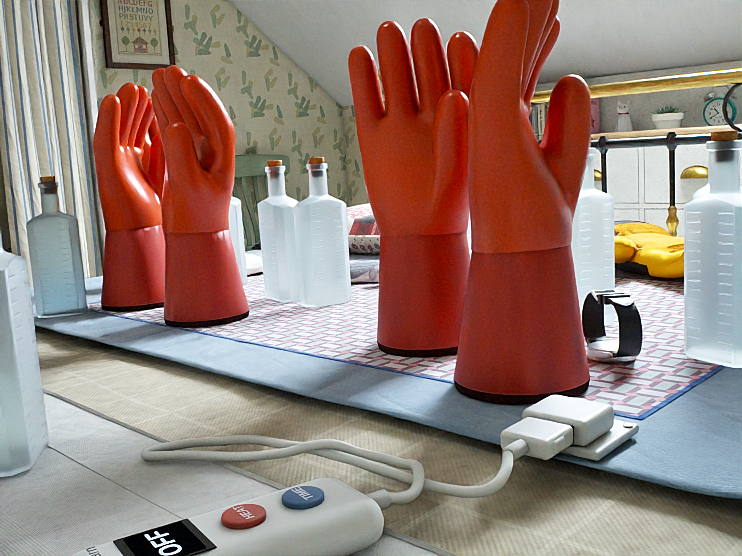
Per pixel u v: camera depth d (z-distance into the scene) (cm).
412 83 69.5
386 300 70.6
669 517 38.6
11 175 210.7
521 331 53.8
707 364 61.3
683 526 37.6
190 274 87.7
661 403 52.8
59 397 63.8
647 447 45.2
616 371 61.0
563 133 57.1
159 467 47.7
